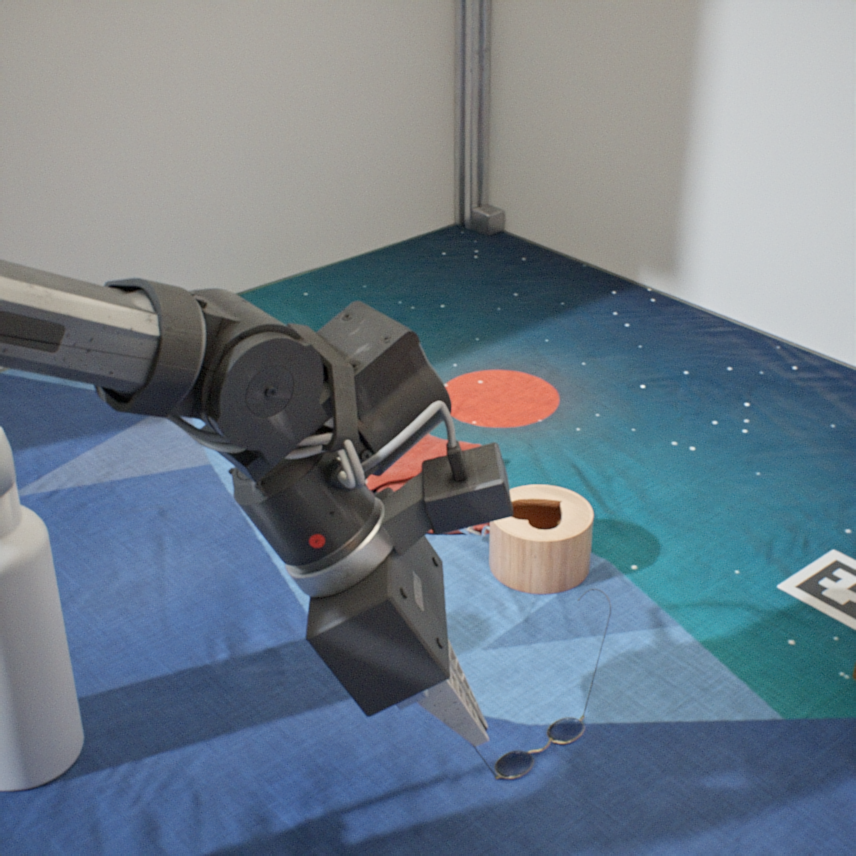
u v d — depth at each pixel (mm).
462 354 1305
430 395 678
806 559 1000
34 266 1266
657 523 1043
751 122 1274
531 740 832
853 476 1102
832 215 1240
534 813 778
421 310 1396
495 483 661
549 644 914
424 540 754
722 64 1278
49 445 1155
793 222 1275
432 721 847
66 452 1145
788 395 1227
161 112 1295
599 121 1422
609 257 1477
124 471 1117
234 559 1004
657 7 1314
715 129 1309
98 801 789
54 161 1240
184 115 1314
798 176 1254
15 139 1207
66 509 1066
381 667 670
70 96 1226
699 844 757
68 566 998
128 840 762
